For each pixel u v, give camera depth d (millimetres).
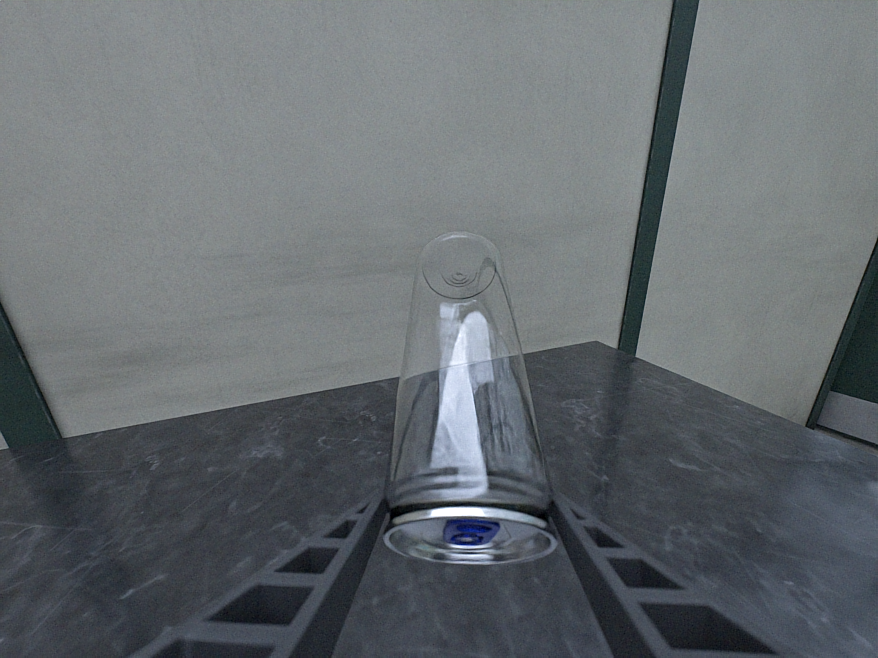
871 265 1514
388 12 663
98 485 491
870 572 344
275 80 637
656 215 1021
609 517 416
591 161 907
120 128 586
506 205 865
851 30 1074
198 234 669
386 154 737
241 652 55
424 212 802
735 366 1419
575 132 867
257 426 623
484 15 719
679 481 468
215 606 63
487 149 806
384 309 841
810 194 1247
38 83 539
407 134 739
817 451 517
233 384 775
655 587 73
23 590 350
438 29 699
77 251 616
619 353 901
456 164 793
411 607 325
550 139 851
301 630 57
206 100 613
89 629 314
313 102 666
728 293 1261
